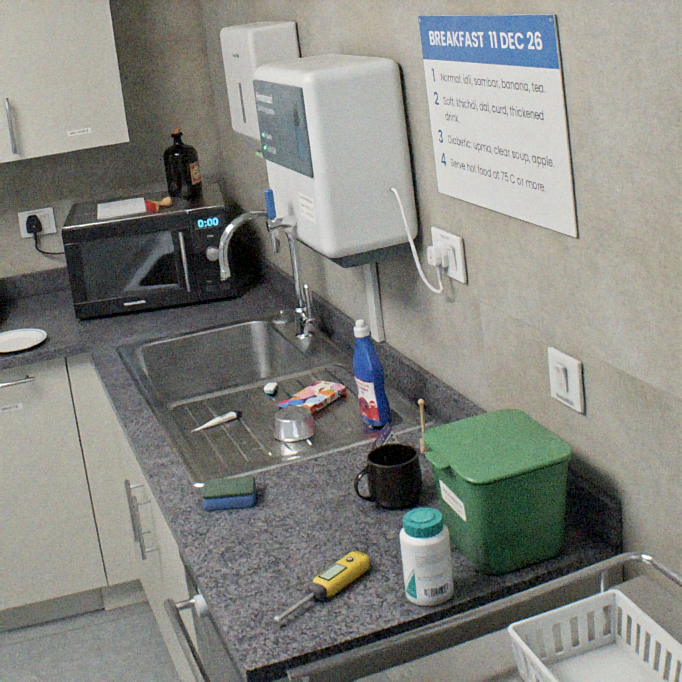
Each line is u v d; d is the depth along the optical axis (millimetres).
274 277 3122
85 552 2934
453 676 1166
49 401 2894
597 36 1420
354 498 1797
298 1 2604
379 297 2360
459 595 1446
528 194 1653
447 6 1844
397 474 1720
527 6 1586
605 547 1501
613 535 1497
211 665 1828
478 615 1200
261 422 2197
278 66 2223
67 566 2921
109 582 2957
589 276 1521
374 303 2357
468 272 1913
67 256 3050
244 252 3425
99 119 3171
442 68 1885
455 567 1523
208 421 2240
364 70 2038
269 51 2615
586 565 1486
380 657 1395
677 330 1326
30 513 2887
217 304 3078
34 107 3116
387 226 2059
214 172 3609
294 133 2090
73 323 3069
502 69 1677
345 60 2132
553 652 1152
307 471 1929
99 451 2938
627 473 1476
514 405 1802
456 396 1998
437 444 1584
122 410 2353
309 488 1860
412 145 2077
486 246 1830
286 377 2430
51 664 2744
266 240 3220
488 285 1843
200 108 3588
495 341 1844
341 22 2347
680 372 1329
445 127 1909
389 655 1399
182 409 2326
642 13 1315
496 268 1805
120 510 2960
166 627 2534
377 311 2360
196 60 3579
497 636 1231
